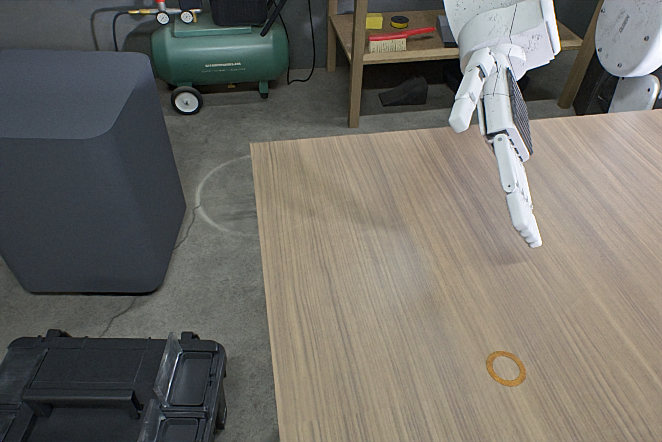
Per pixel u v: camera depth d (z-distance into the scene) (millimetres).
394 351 412
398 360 406
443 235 513
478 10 489
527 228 411
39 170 1055
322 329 426
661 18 693
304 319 433
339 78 2370
